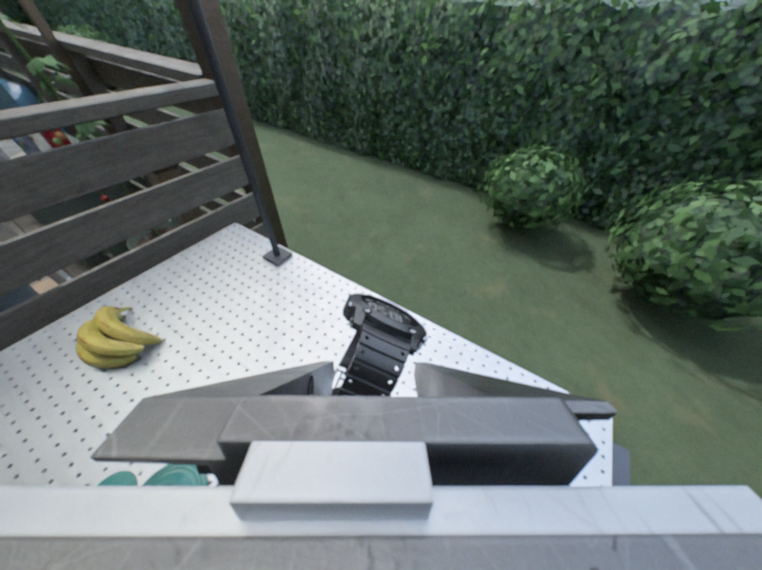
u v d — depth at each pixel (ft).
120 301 2.015
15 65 5.989
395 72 7.726
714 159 5.539
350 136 10.028
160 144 2.229
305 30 8.524
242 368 1.701
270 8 8.630
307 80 9.468
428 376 0.348
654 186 6.198
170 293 2.088
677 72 5.068
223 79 1.432
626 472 1.415
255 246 2.517
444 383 0.271
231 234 2.624
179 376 1.648
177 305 2.013
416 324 0.502
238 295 2.105
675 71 5.068
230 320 1.943
